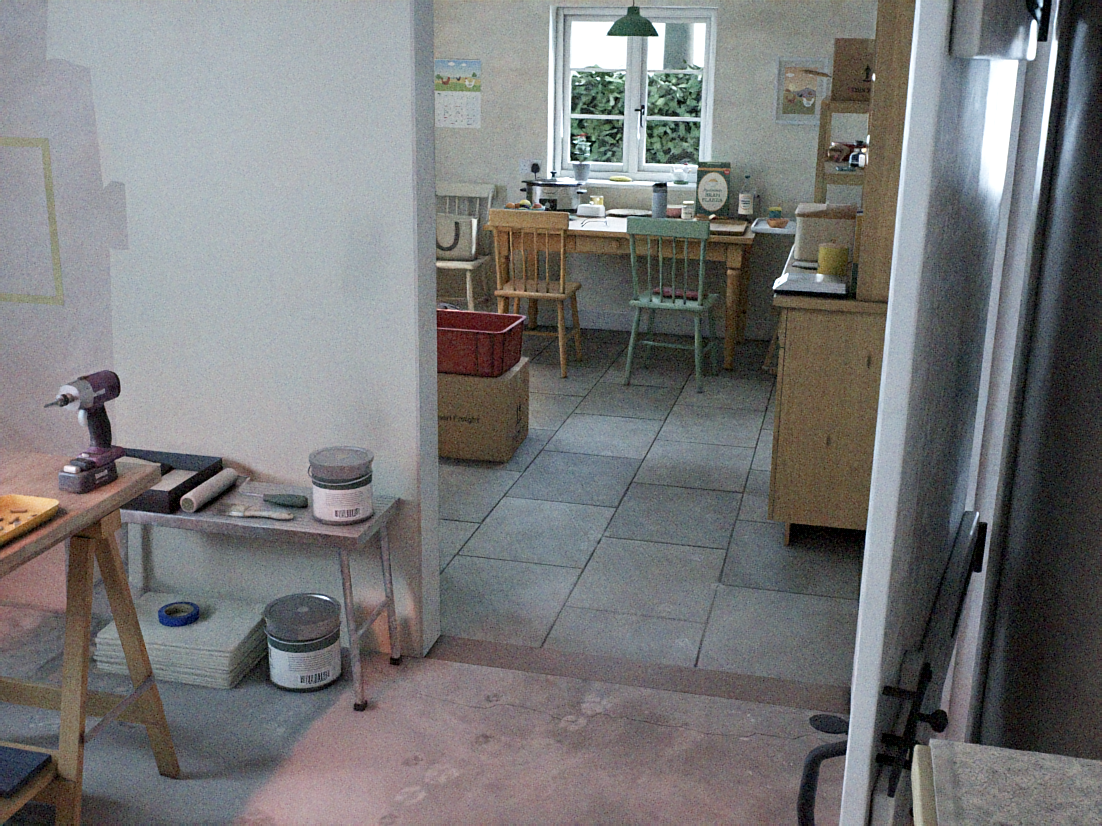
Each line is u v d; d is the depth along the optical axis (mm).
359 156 3157
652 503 4766
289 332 3343
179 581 3659
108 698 2832
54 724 3141
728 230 6545
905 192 949
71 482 2495
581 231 6701
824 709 3274
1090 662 1172
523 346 7267
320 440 3412
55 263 3463
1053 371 1510
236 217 3288
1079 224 1418
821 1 6913
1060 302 1501
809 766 1182
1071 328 1415
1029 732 1460
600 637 3664
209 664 3319
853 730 1083
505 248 6881
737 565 4199
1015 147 2486
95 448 2548
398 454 3364
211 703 3258
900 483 1013
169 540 3627
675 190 7405
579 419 5841
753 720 3217
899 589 1117
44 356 3559
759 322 7484
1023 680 1534
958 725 2867
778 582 4067
